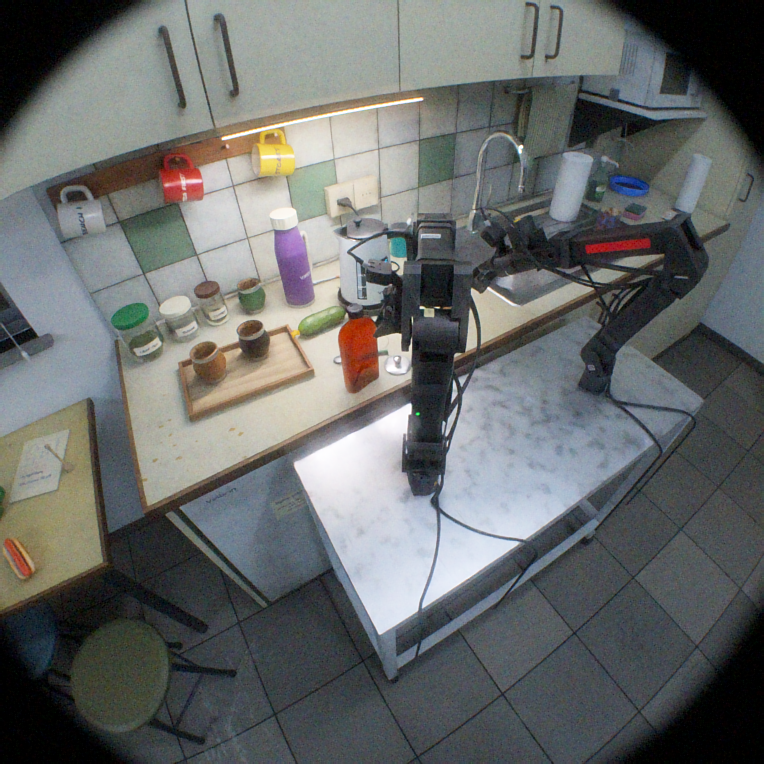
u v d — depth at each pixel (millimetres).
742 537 1432
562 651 1248
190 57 551
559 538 1523
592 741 1045
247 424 856
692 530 1486
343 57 667
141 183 884
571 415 871
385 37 677
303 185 1103
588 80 1305
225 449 814
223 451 811
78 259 908
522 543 710
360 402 882
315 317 1032
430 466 710
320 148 1060
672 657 1180
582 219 1462
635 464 1721
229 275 1157
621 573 1407
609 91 1260
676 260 609
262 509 975
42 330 964
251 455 800
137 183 865
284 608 1406
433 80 780
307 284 1097
